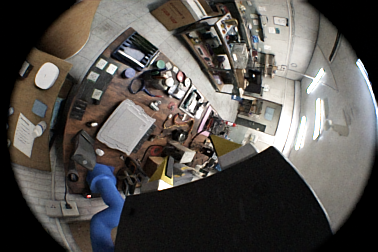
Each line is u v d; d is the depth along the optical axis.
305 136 1.789
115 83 0.290
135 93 0.361
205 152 1.142
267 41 1.801
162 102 0.513
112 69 0.246
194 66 1.813
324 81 0.872
